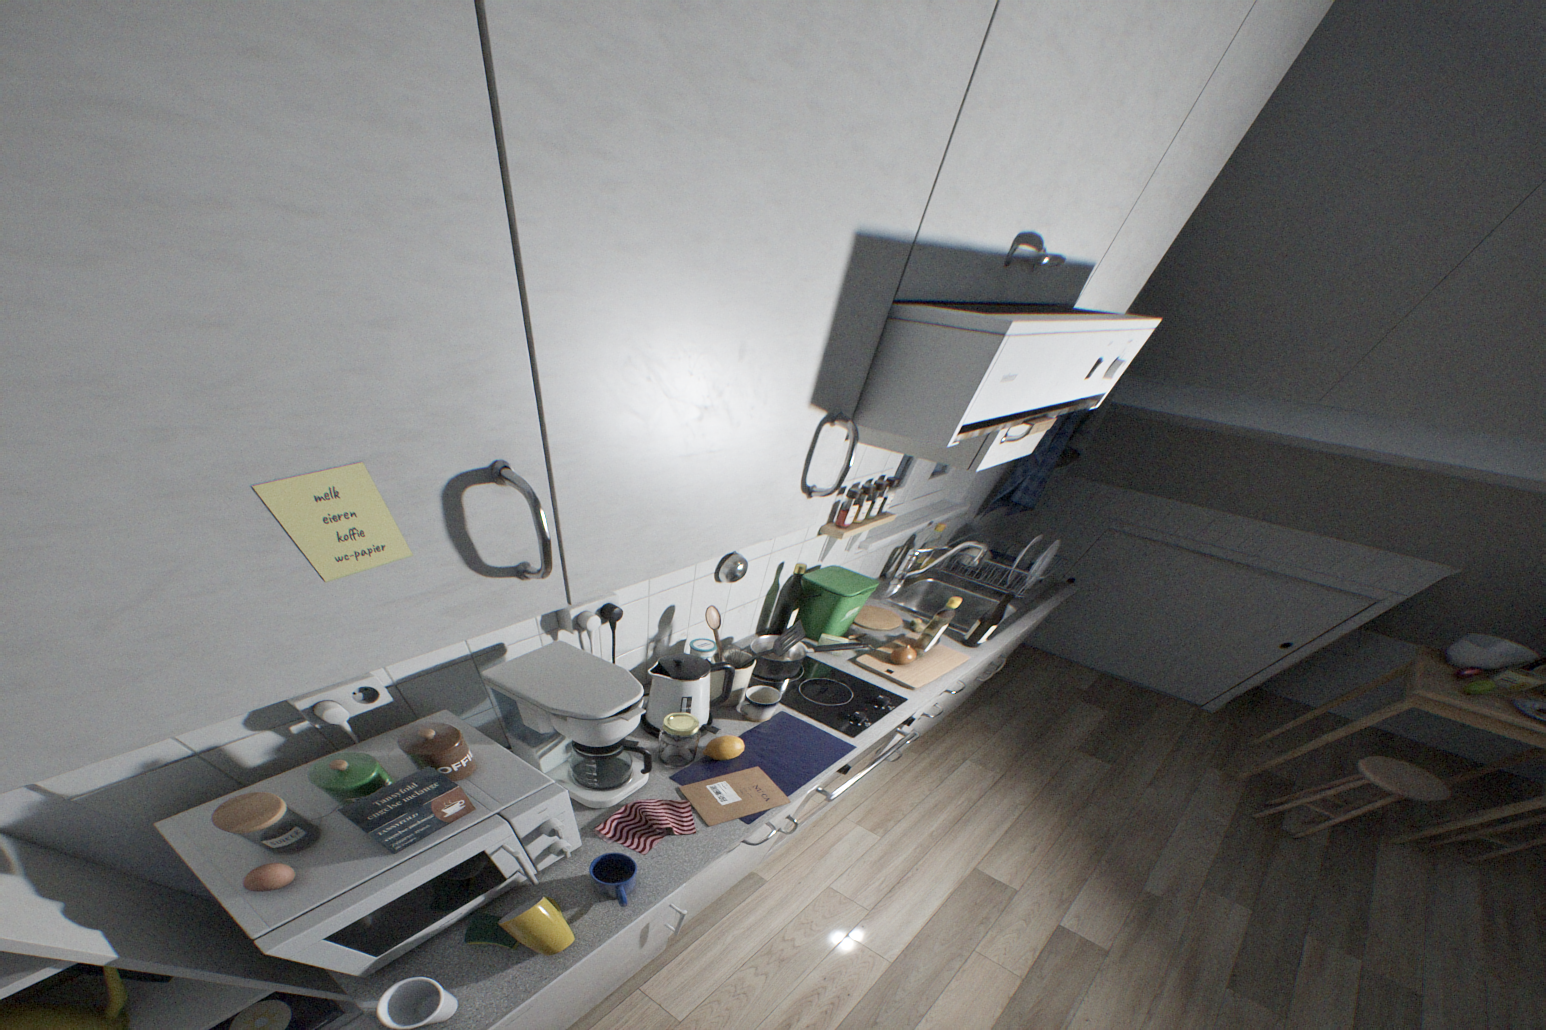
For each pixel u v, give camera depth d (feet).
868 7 1.075
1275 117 3.605
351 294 0.888
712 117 1.038
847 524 4.265
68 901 1.890
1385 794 6.747
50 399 0.763
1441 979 6.031
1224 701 9.215
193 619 1.087
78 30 0.589
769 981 5.434
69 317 0.723
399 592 1.345
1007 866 6.705
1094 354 2.219
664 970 5.432
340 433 1.019
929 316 1.718
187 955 2.196
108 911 2.034
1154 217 2.456
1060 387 2.241
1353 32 3.131
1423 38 3.043
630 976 5.136
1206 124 2.176
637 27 0.877
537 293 1.063
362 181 0.805
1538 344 4.144
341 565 1.200
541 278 1.048
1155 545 8.311
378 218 0.844
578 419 1.319
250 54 0.668
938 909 6.189
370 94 0.751
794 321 1.535
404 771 2.433
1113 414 6.731
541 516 1.318
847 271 1.528
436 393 1.075
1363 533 6.770
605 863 2.892
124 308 0.747
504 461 1.266
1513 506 5.518
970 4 1.203
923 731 7.411
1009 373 1.843
